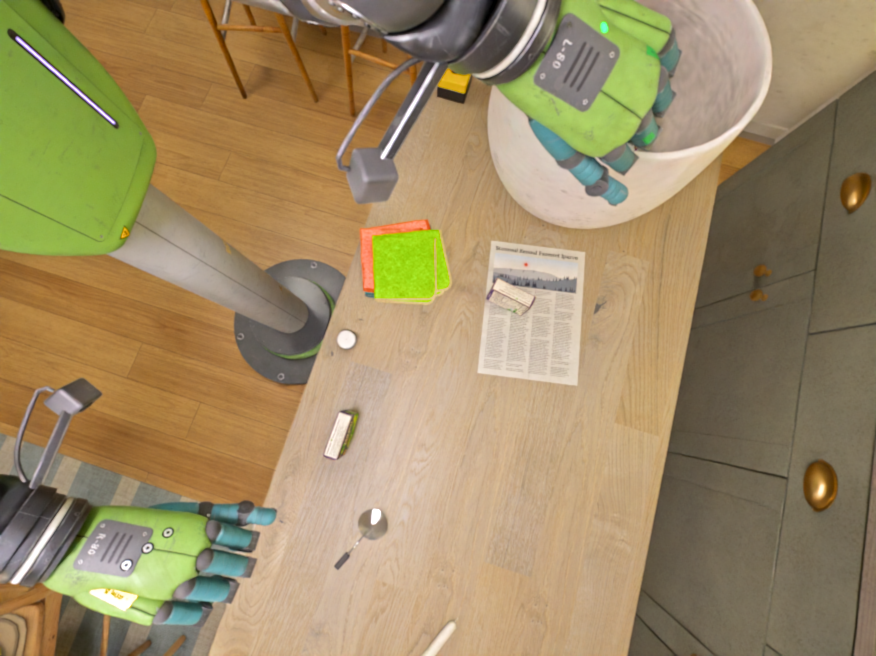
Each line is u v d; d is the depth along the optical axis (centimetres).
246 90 178.0
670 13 61.9
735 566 85.5
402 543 71.0
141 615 27.5
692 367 120.9
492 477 73.2
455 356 77.3
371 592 69.4
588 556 70.8
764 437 87.4
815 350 81.6
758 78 52.0
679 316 79.1
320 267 157.9
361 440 74.2
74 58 43.4
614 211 60.1
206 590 30.4
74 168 44.8
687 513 104.4
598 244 81.8
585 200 58.1
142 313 158.7
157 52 181.4
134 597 27.8
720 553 90.4
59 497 27.9
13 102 37.7
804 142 102.9
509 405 75.6
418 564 70.3
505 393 76.0
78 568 26.8
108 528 28.5
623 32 20.4
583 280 80.3
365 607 69.0
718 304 116.7
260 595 69.2
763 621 75.2
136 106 176.1
